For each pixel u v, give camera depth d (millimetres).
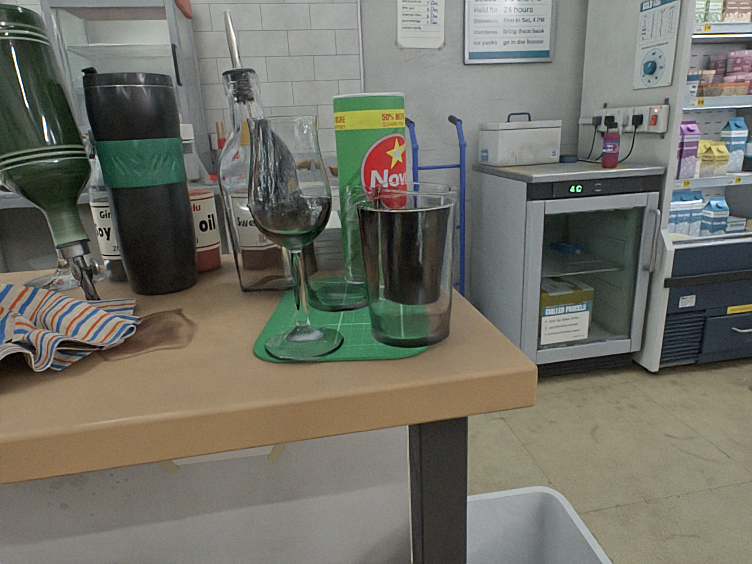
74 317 392
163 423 287
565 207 1815
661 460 1571
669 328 2010
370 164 444
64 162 437
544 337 1968
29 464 280
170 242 488
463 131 2330
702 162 2087
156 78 452
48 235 2116
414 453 408
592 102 2258
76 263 471
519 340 2003
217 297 487
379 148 440
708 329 2018
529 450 1648
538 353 1975
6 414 295
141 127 450
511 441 1698
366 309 428
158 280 494
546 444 1674
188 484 715
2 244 2093
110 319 389
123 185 462
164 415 288
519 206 1886
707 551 1240
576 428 1752
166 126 466
